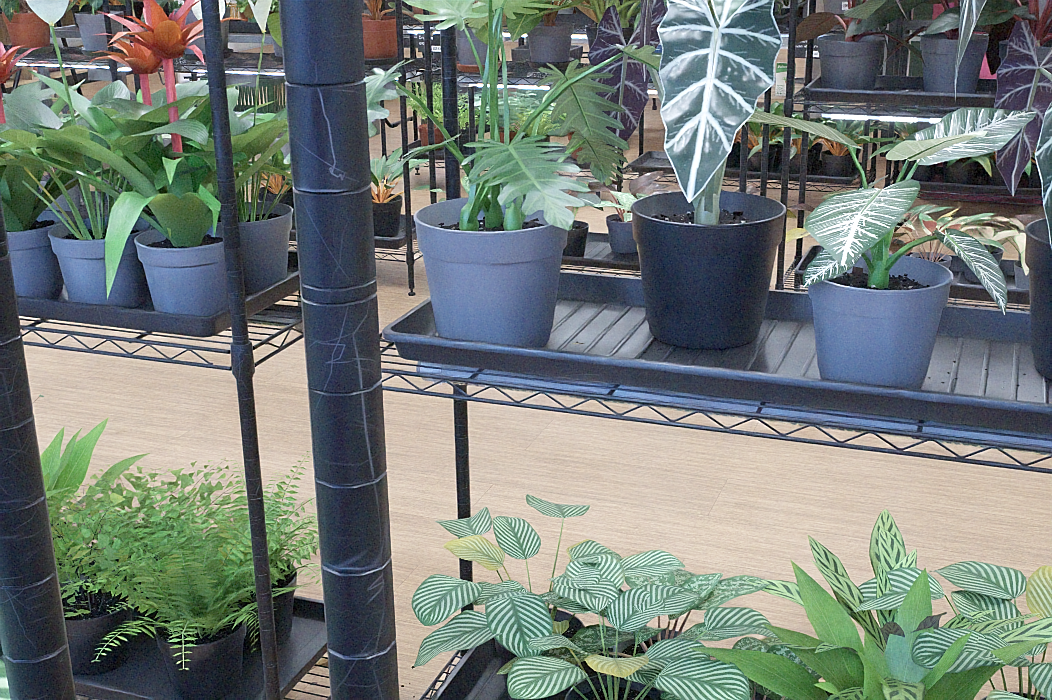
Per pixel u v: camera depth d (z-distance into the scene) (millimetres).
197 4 1673
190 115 1660
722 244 1400
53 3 1464
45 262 1656
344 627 351
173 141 1547
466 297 1418
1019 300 3395
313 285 321
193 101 1552
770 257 1447
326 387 329
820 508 2597
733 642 2141
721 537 2487
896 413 1279
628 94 1564
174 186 1524
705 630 1535
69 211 4377
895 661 1505
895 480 2713
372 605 351
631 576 1679
